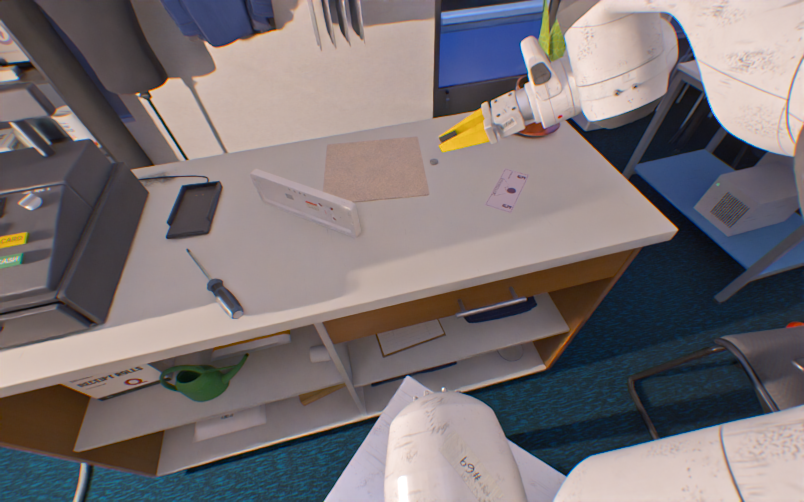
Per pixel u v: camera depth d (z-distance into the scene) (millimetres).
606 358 1537
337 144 986
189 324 642
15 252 585
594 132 2639
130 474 1325
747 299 1694
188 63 1975
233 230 792
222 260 736
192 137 2291
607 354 1548
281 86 2187
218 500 1262
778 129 225
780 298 1690
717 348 1070
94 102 1851
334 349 858
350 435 1381
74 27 1470
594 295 1012
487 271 692
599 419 1383
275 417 1342
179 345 617
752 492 120
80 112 1732
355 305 657
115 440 961
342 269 709
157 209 847
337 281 690
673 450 155
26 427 842
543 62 474
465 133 582
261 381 1046
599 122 448
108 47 1545
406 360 1132
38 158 694
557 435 1353
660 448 161
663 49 395
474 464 241
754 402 1400
